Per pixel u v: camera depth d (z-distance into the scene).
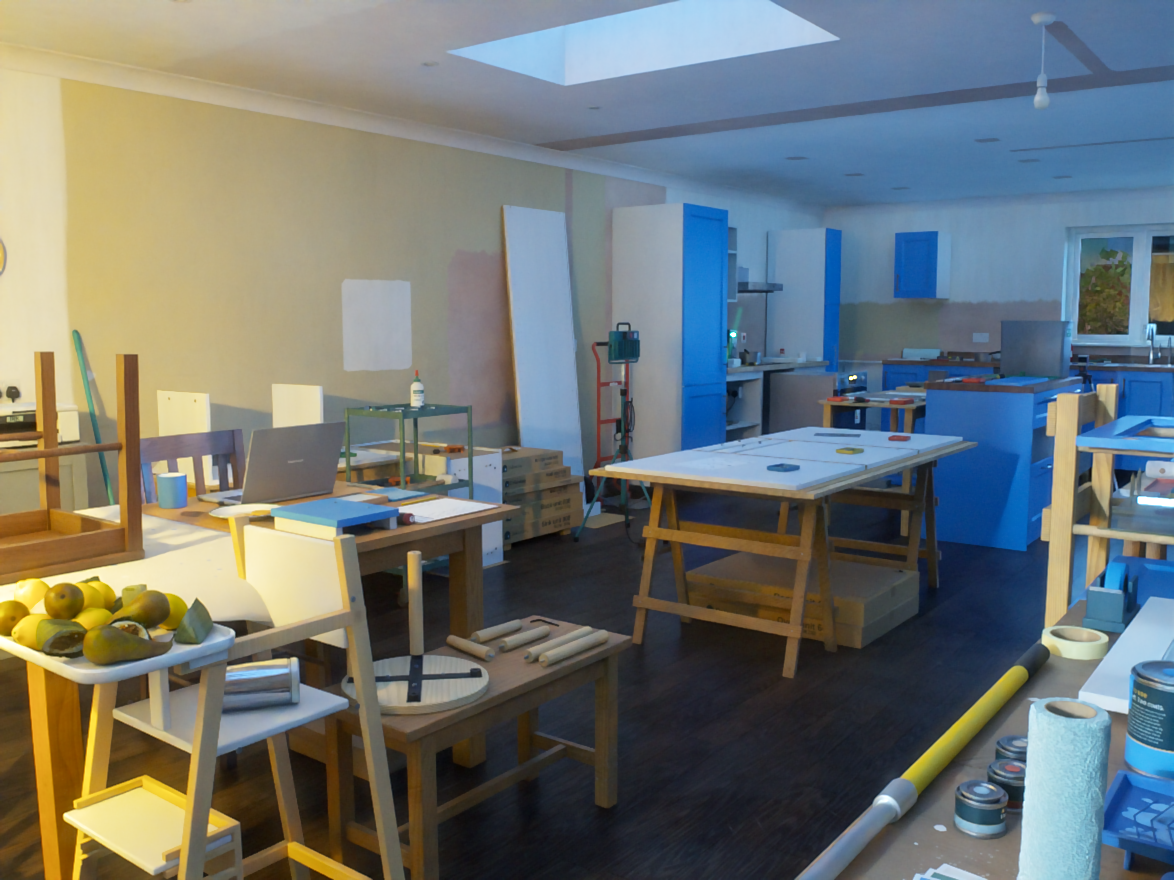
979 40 4.059
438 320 6.140
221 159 4.909
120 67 4.408
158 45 4.108
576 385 7.028
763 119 5.728
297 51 4.237
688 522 4.223
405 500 3.034
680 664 3.848
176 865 1.683
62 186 4.310
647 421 7.431
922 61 4.406
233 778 2.871
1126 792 1.088
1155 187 8.398
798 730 3.219
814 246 9.088
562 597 4.785
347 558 1.903
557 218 6.899
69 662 1.592
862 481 3.770
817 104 5.318
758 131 6.096
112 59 4.314
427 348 6.084
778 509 7.000
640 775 2.903
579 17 3.785
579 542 5.971
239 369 5.073
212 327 4.937
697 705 3.435
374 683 1.976
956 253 9.521
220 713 1.705
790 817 2.649
